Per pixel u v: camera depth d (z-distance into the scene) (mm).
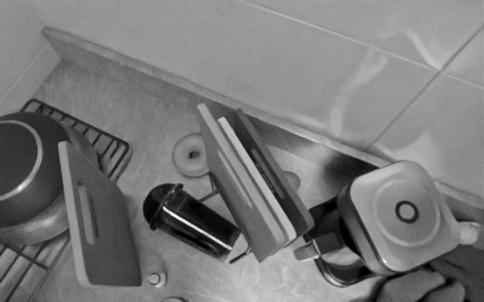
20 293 648
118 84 818
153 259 674
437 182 633
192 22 538
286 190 451
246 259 676
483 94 418
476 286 656
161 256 676
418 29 378
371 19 393
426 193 448
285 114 665
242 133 519
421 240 426
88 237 468
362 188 451
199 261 674
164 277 627
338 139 664
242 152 474
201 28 542
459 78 414
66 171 451
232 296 651
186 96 727
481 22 341
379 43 419
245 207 465
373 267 453
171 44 619
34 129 616
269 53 525
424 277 618
